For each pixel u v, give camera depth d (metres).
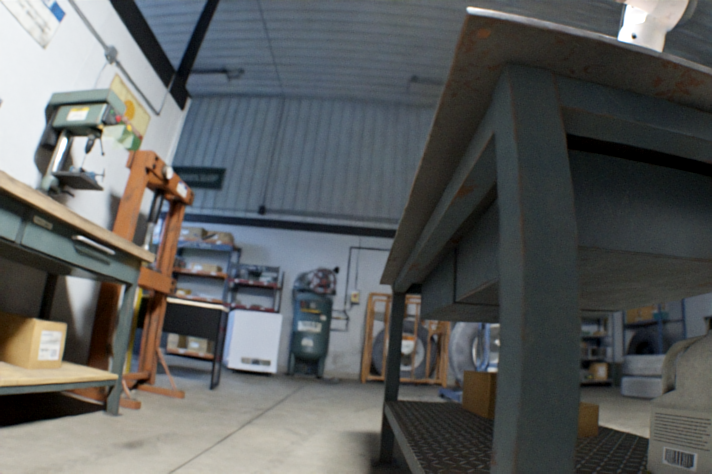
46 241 1.194
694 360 0.497
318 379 5.446
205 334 3.190
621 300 0.846
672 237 0.469
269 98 7.795
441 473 0.617
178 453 1.318
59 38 1.714
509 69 0.389
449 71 0.425
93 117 1.688
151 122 2.906
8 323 1.279
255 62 6.827
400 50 6.285
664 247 0.465
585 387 5.832
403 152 7.448
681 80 0.353
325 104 7.768
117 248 1.661
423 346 5.878
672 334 6.306
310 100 7.774
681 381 0.514
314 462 1.486
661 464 0.505
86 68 2.007
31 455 0.903
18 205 1.041
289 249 6.884
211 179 7.251
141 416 1.757
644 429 2.133
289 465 1.406
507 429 0.307
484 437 0.925
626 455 0.669
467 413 1.337
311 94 7.728
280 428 2.052
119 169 2.559
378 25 5.726
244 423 2.047
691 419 0.471
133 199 2.215
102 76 2.181
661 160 0.526
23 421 1.171
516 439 0.285
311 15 5.637
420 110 7.739
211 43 6.313
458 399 3.461
